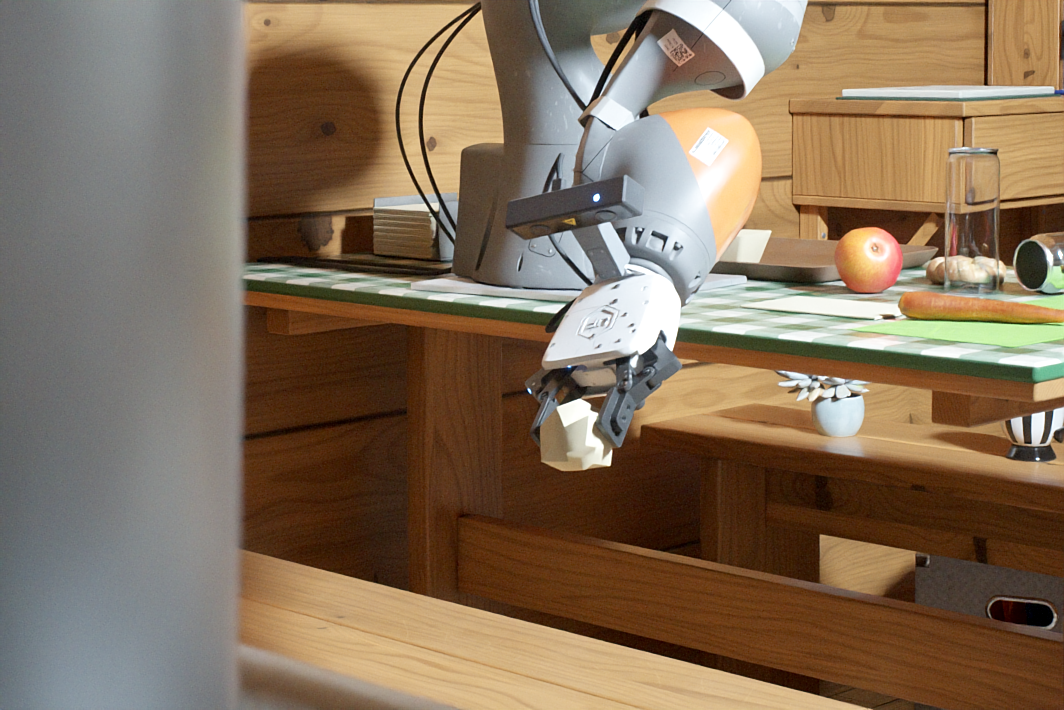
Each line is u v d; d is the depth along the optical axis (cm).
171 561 16.7
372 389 311.3
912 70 393.9
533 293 249.7
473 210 264.9
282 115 298.0
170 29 16.4
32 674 15.2
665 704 199.4
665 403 353.4
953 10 401.5
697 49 210.2
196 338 17.1
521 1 251.6
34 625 15.2
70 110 15.2
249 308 295.8
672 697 201.5
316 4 301.1
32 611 15.2
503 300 249.6
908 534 324.3
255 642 220.9
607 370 193.4
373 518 312.6
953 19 401.6
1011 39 403.2
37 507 15.2
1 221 14.7
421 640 221.1
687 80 213.2
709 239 202.0
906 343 212.8
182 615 16.9
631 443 348.5
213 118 17.4
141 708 16.4
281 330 281.1
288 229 299.7
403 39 312.0
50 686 15.4
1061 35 395.5
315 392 304.3
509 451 330.2
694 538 359.9
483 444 304.4
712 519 335.1
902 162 356.6
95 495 15.7
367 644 219.8
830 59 377.8
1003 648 242.5
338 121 304.7
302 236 301.4
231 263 18.1
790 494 338.4
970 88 364.5
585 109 214.8
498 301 248.7
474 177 265.1
